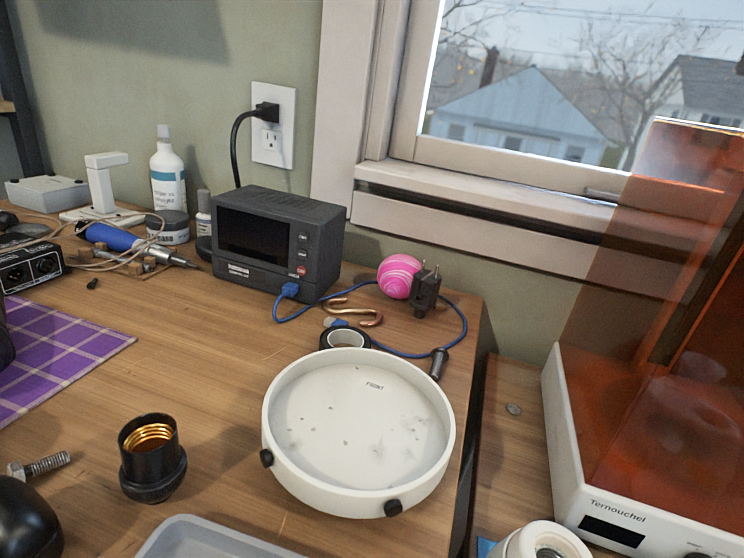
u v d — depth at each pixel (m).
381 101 0.549
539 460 0.459
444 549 0.268
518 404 0.538
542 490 0.424
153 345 0.404
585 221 0.487
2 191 0.846
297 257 0.484
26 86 0.716
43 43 0.670
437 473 0.271
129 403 0.336
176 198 0.645
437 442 0.313
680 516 0.334
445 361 0.443
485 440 0.474
